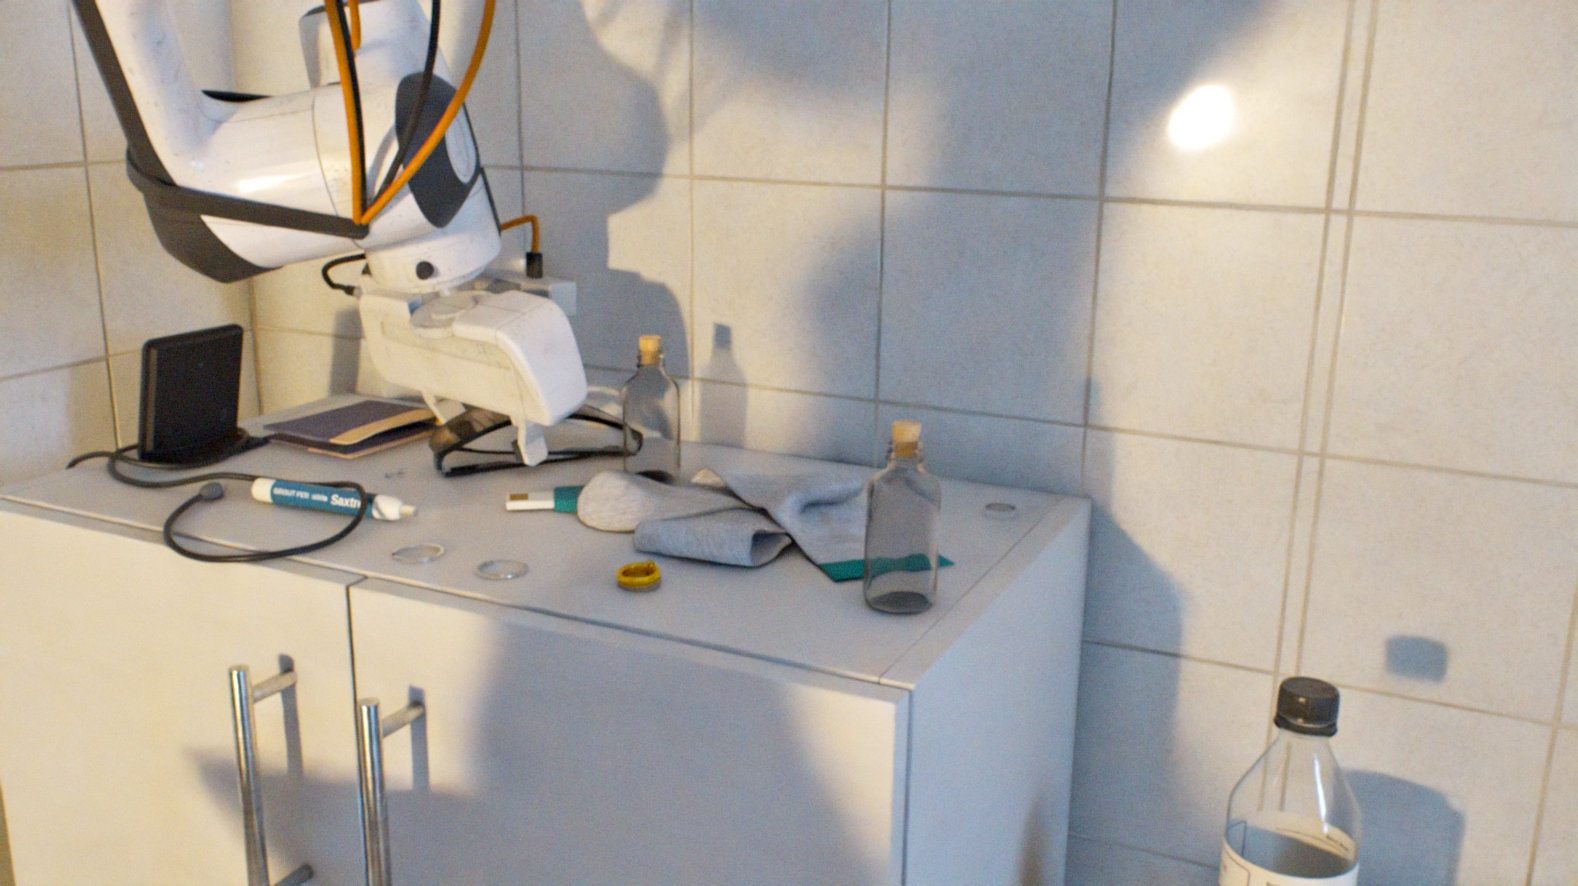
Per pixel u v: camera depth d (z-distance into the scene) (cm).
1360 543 89.8
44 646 92.2
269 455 103.9
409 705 78.0
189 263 81.3
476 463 102.7
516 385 93.7
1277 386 89.8
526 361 91.0
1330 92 84.6
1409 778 91.8
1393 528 88.7
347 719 81.4
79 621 90.0
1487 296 83.4
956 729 74.2
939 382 99.7
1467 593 87.7
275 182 78.9
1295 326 88.5
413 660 78.1
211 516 89.9
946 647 71.4
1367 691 91.8
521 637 74.3
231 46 120.5
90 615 89.4
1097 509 96.8
